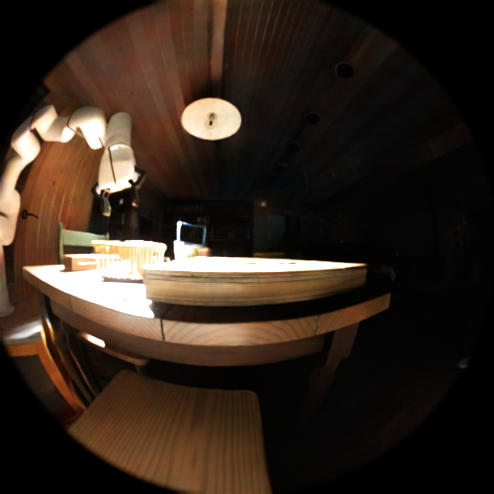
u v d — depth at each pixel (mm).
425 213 1873
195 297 166
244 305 172
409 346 446
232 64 916
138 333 120
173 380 586
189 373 684
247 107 1868
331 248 2138
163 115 1334
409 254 2346
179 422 128
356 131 2136
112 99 643
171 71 736
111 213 2501
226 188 5140
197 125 890
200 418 152
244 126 2374
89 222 2000
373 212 4012
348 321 144
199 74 939
